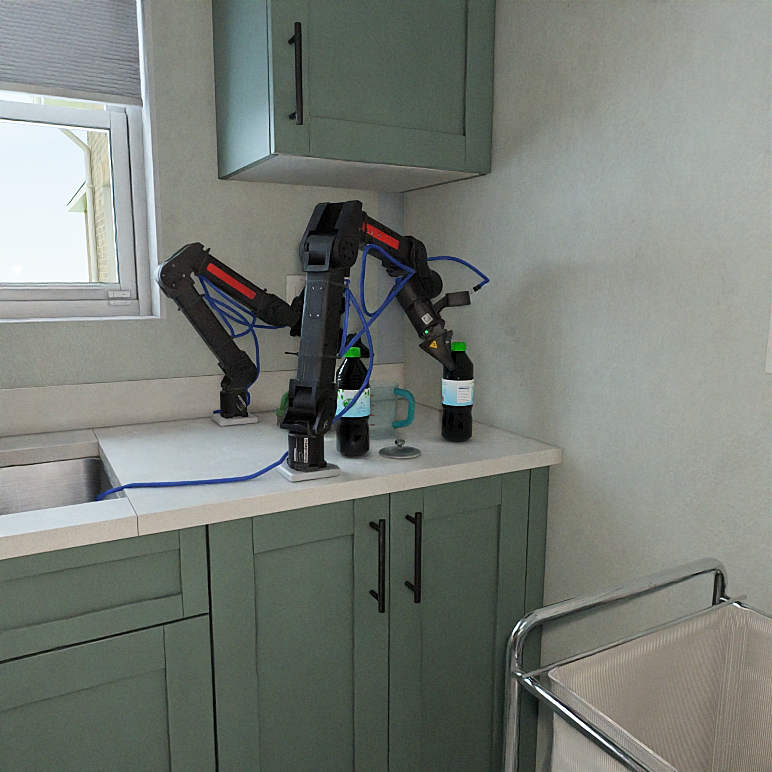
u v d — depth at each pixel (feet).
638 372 3.771
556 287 4.289
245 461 3.989
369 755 4.090
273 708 3.746
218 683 3.533
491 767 4.632
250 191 5.192
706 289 3.362
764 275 3.097
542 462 4.271
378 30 4.217
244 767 3.683
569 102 4.070
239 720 3.625
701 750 3.163
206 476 3.686
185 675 3.437
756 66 3.055
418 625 4.125
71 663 3.154
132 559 3.245
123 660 3.271
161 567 3.320
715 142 3.259
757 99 3.063
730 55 3.159
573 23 3.994
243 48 4.309
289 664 3.754
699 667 3.057
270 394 5.462
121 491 3.549
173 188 4.916
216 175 5.051
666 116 3.487
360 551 3.841
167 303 5.016
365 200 5.673
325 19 4.043
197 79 4.885
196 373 5.198
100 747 3.306
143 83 4.882
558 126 4.166
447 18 4.438
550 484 4.481
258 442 4.449
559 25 4.094
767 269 3.082
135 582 3.269
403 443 4.149
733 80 3.155
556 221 4.244
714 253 3.308
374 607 3.946
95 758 3.302
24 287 4.837
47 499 4.361
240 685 3.597
